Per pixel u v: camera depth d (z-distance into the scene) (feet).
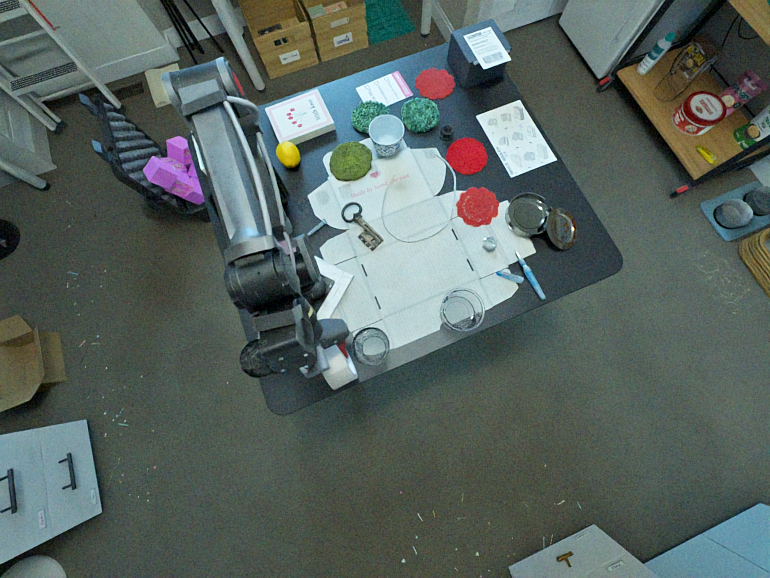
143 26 5.202
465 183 2.431
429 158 2.475
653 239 4.886
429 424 4.285
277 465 4.184
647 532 3.960
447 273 2.251
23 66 5.072
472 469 4.149
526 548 3.932
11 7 4.131
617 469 4.132
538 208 2.323
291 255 1.645
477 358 4.486
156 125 5.477
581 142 5.310
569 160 5.231
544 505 4.042
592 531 3.736
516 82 5.617
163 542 3.987
